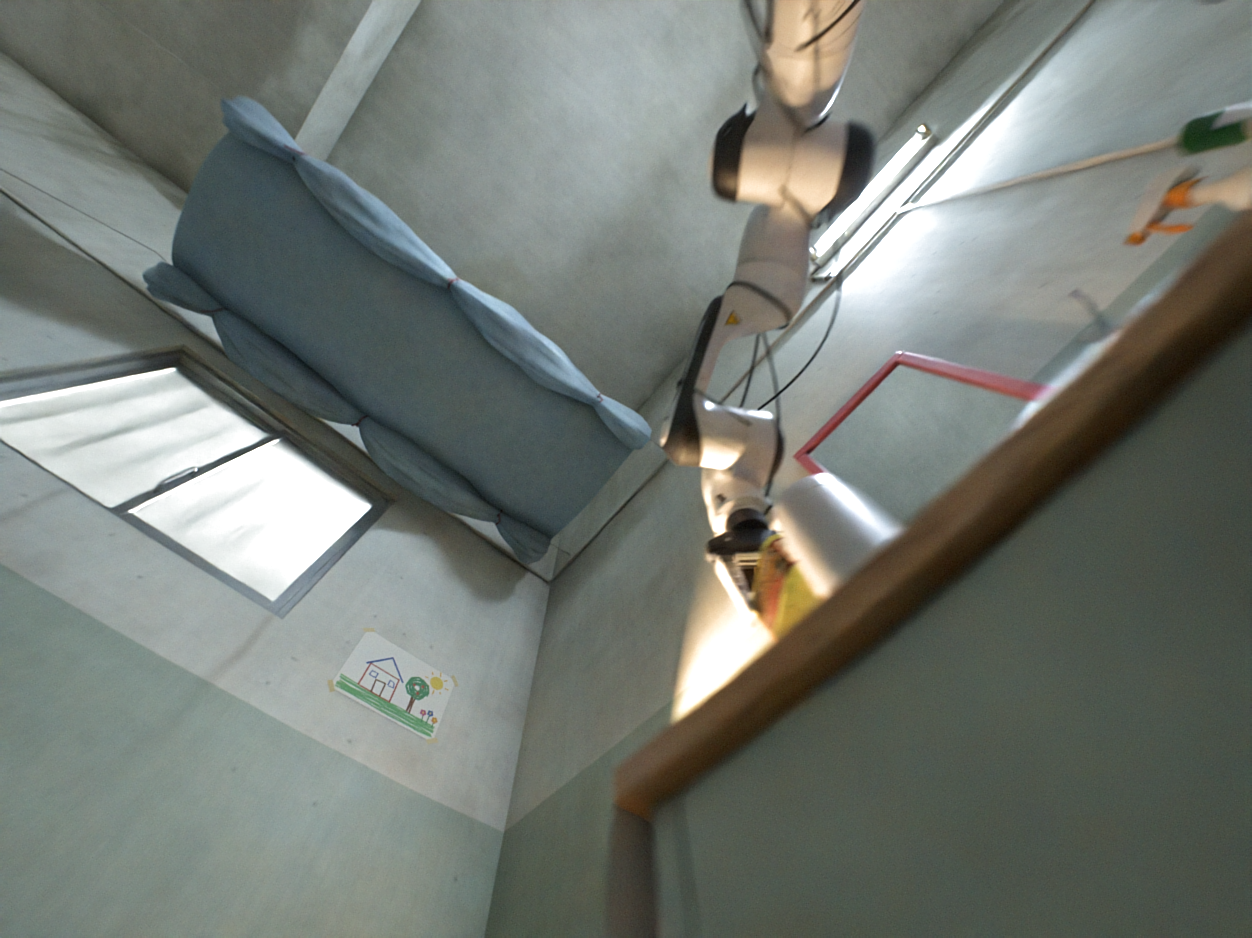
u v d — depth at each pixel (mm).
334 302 1487
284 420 1587
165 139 2185
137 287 1493
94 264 1442
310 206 1426
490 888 918
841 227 1863
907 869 124
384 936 744
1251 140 410
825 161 549
